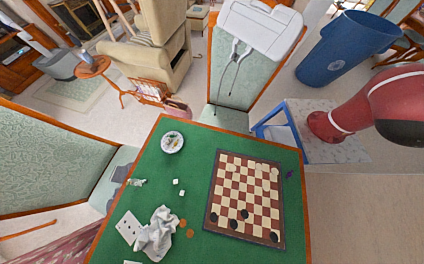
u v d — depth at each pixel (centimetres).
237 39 24.4
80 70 86.4
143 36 118.6
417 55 135.5
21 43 152.1
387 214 33.0
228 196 38.3
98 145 56.5
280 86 156.9
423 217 25.9
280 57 19.8
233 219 34.7
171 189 39.4
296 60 186.5
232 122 72.9
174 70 127.9
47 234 79.8
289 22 17.1
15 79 142.9
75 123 127.4
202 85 156.7
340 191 48.5
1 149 29.6
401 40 138.9
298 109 60.8
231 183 40.2
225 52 51.7
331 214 49.3
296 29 16.6
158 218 33.1
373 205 36.9
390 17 137.9
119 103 141.4
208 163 43.7
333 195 50.9
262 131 100.9
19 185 33.3
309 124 55.5
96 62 90.1
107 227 34.0
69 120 129.3
